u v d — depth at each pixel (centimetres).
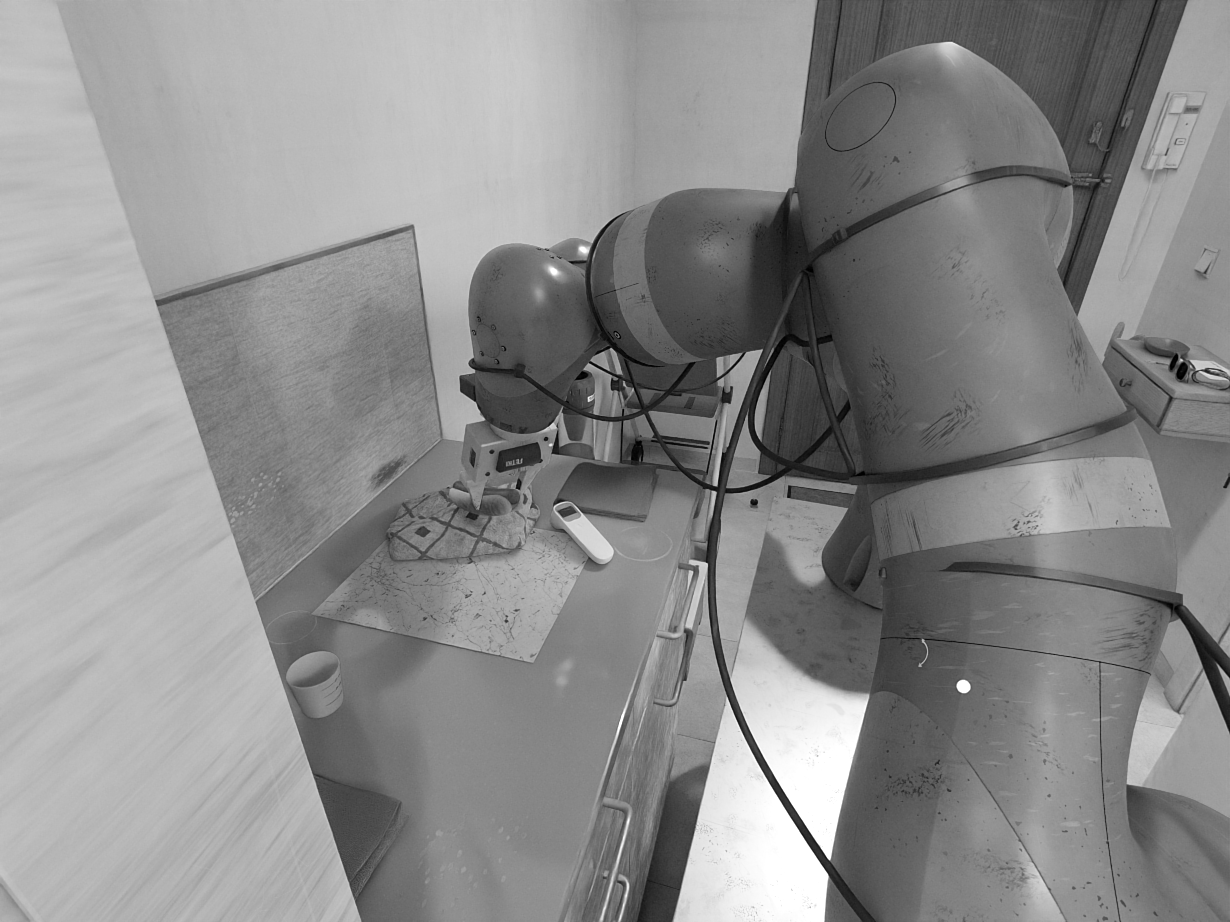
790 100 236.3
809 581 113.2
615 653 84.3
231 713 18.8
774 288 47.6
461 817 64.9
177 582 16.5
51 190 12.6
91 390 13.8
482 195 143.7
